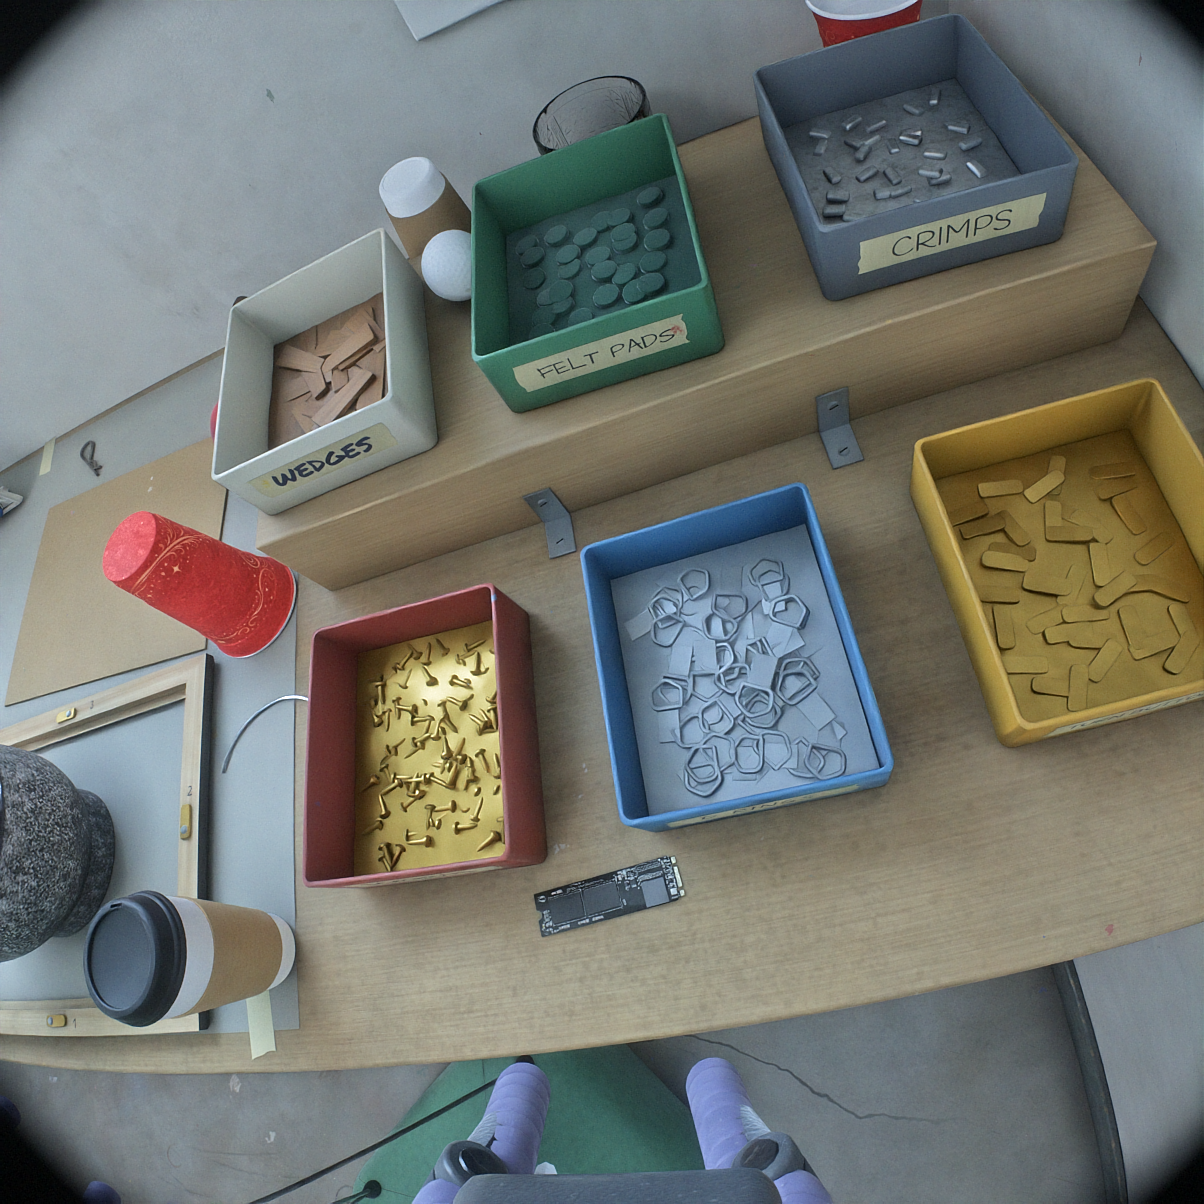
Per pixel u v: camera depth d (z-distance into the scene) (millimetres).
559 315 400
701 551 401
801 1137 996
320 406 436
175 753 481
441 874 355
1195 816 284
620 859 360
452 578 460
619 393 376
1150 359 365
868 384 381
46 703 550
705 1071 160
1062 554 339
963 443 345
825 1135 987
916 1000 1020
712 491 422
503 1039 343
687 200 347
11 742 530
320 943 394
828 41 422
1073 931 285
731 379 360
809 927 321
